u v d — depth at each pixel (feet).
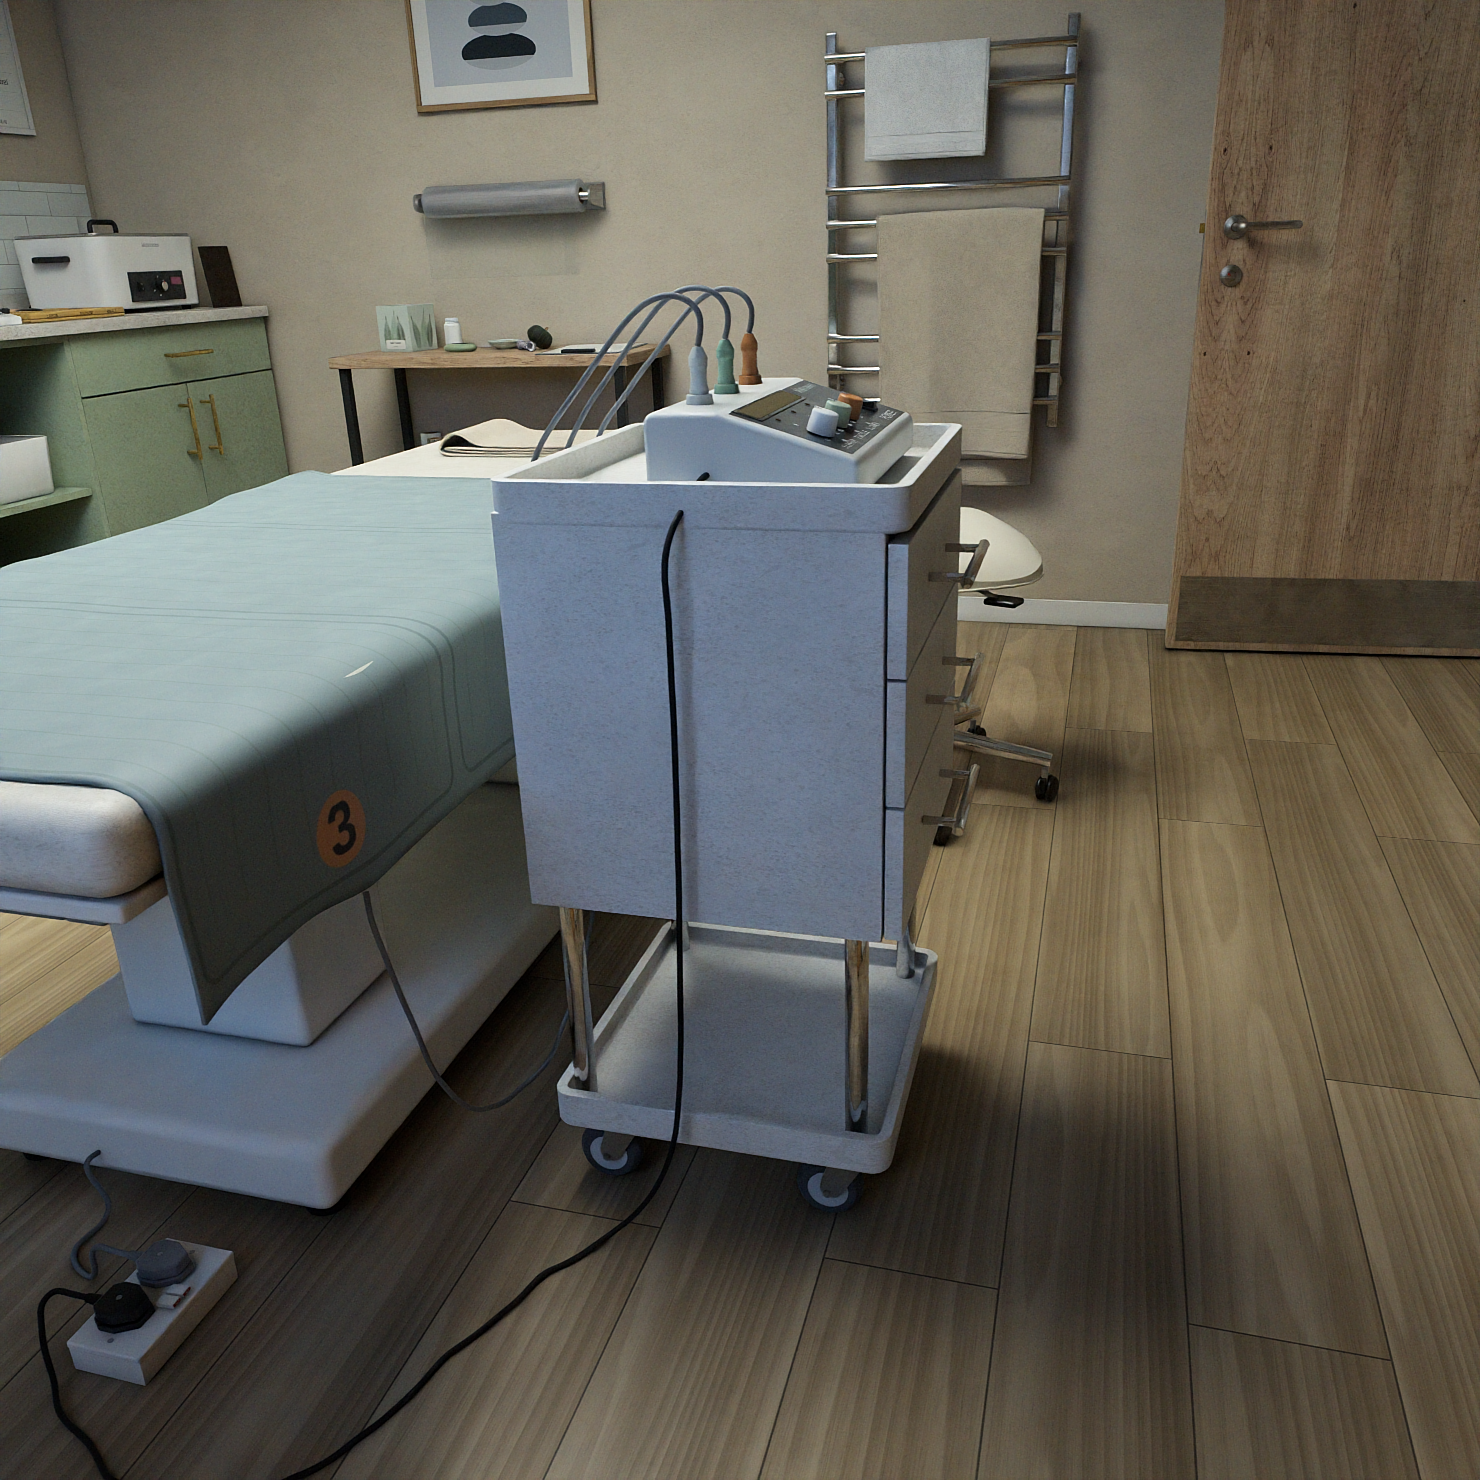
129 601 4.642
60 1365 4.106
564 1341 4.128
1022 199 10.433
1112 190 10.230
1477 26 8.739
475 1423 3.849
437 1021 5.204
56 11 12.124
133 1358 3.976
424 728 4.153
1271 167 9.298
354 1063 4.908
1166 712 9.379
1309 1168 4.772
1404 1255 4.353
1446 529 9.956
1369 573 10.194
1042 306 10.688
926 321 10.612
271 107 11.889
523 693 4.027
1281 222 9.228
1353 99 9.041
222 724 3.369
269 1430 3.850
